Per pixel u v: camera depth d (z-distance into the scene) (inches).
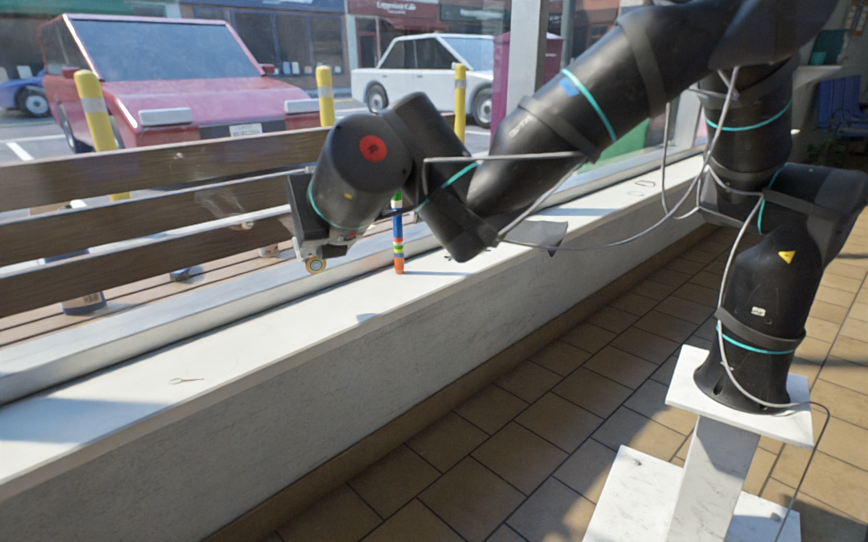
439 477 49.77
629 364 67.71
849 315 79.50
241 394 37.96
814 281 29.72
